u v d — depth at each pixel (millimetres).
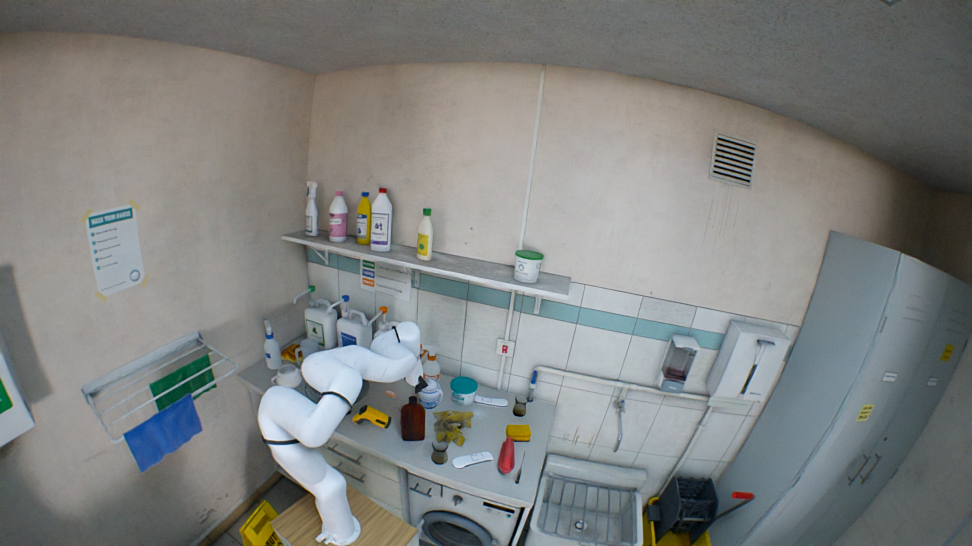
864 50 325
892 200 816
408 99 1380
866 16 237
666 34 695
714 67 797
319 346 1693
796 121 934
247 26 742
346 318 1634
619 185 1237
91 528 405
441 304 1578
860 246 772
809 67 529
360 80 1417
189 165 950
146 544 642
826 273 979
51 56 262
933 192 681
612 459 1542
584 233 1324
